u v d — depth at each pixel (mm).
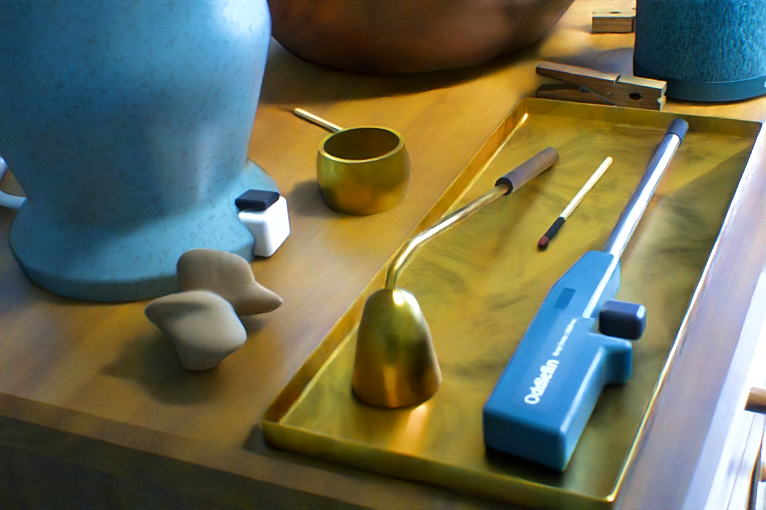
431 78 728
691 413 436
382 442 432
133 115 483
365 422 443
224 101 507
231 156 535
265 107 708
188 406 462
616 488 388
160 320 475
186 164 513
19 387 481
